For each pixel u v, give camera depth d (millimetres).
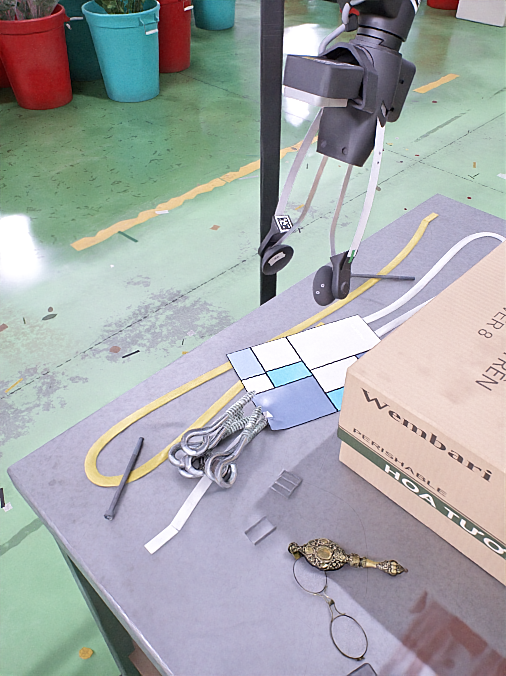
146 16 3150
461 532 547
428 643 502
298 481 622
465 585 540
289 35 4484
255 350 776
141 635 509
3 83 3613
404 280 894
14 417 1643
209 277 2137
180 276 2142
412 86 3632
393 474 572
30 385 1735
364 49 475
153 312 1988
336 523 588
